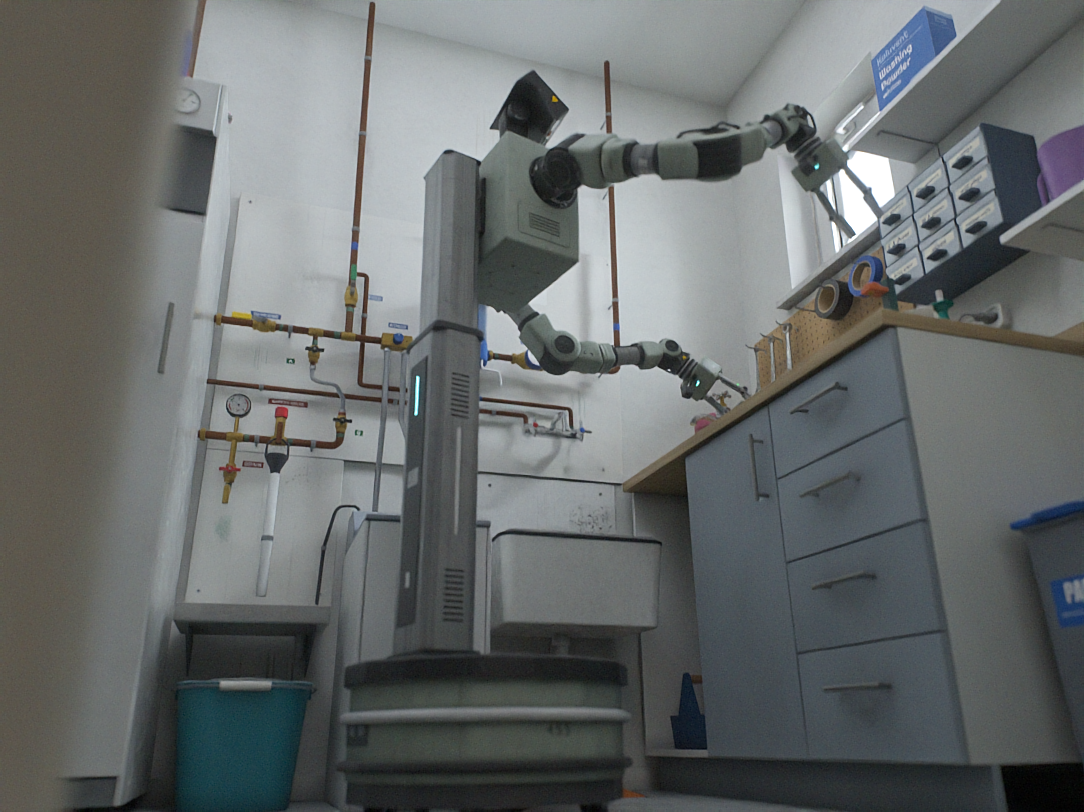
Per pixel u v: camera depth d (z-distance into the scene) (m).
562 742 1.383
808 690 1.716
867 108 2.726
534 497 2.588
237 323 2.404
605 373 2.742
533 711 1.358
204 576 2.216
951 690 1.375
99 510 0.233
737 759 2.039
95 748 1.525
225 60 2.771
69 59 0.245
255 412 2.400
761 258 3.039
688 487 2.283
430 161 2.894
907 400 1.557
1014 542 1.519
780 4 2.966
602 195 3.084
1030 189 1.894
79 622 0.222
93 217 0.232
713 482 2.158
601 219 3.047
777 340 2.842
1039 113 1.956
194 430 2.166
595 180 1.775
